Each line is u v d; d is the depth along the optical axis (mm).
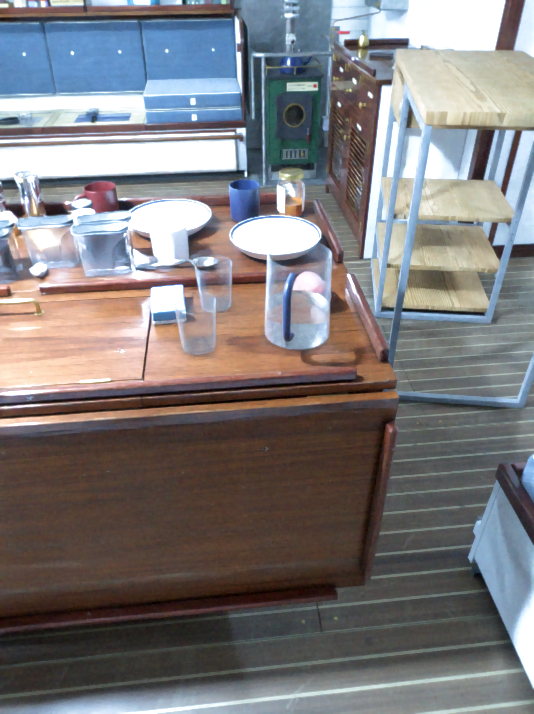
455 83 1684
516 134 2508
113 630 1334
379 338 975
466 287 2520
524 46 2295
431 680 1239
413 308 2415
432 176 2665
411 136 2540
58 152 3626
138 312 1105
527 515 1140
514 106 1442
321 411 926
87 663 1273
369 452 1000
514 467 1239
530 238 2845
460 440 1836
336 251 1259
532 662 1170
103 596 1191
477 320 2391
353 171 2917
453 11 2615
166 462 962
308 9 3887
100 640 1315
